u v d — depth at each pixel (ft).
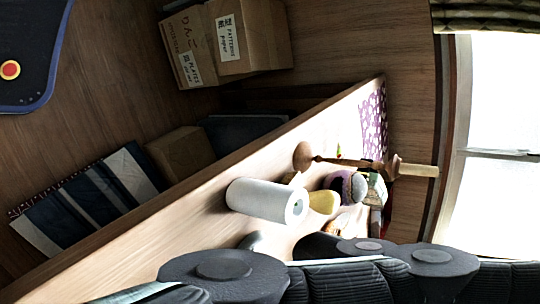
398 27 2.338
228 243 0.901
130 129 2.800
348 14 2.548
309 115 1.365
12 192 1.769
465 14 1.696
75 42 2.114
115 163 2.343
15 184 1.798
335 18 2.651
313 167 1.387
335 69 2.990
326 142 1.490
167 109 3.173
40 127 1.984
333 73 3.032
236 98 3.677
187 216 0.743
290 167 1.192
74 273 0.464
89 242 0.555
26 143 1.880
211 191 0.813
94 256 0.512
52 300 0.402
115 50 2.495
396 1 2.195
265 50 2.630
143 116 2.915
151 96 2.964
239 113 3.354
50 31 1.326
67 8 1.373
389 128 2.983
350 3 2.465
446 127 2.581
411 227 3.482
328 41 2.849
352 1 2.440
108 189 2.266
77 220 2.010
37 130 1.962
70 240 1.939
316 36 2.894
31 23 1.187
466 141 2.831
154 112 3.028
